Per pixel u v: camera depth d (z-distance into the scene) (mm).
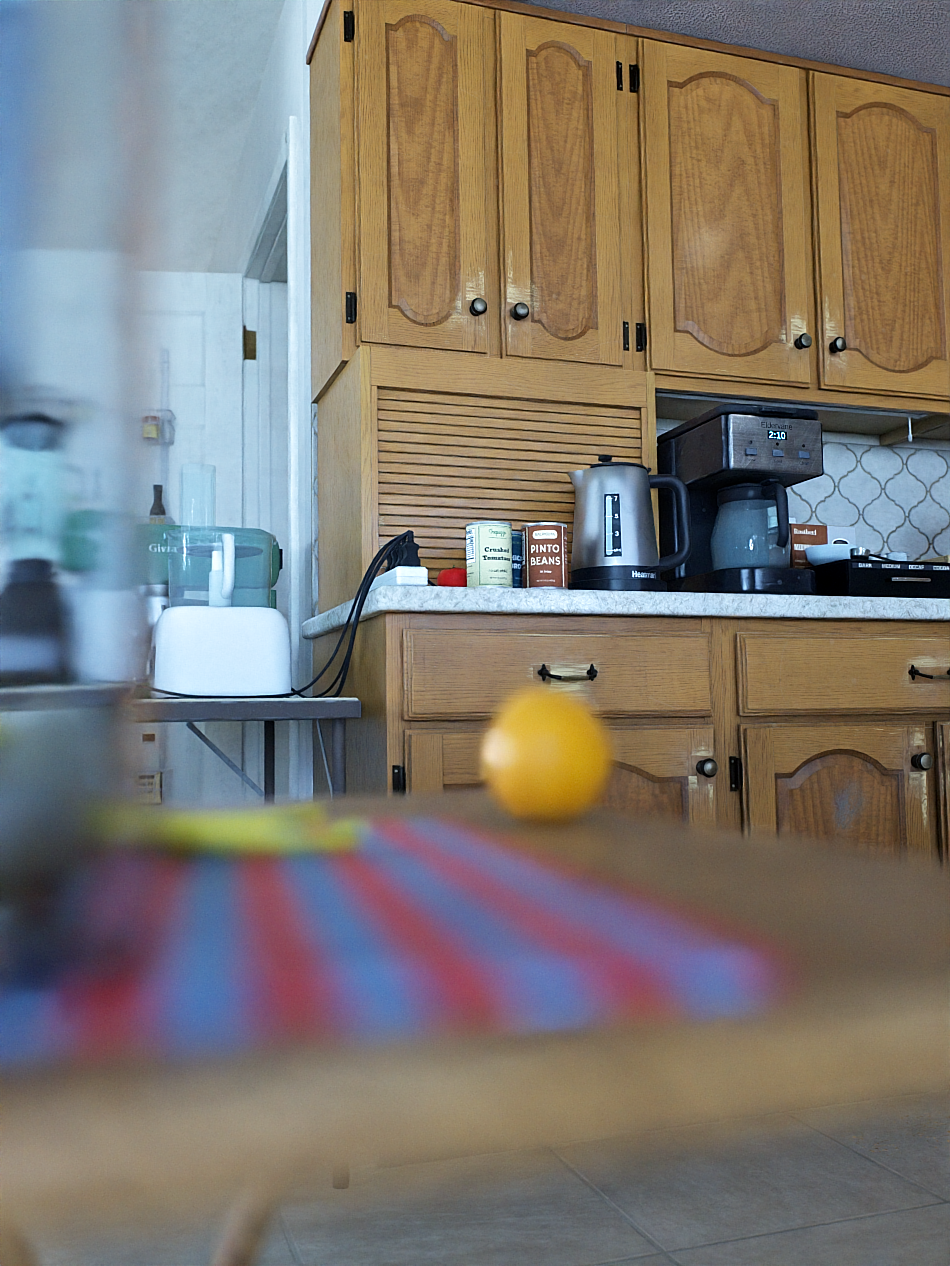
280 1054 137
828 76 2535
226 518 3309
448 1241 1571
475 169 2246
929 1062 156
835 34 2452
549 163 2302
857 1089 152
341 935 200
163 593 2269
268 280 3405
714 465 2085
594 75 2348
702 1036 147
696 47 2449
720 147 2434
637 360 2350
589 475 2008
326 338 2292
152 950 189
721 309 2403
